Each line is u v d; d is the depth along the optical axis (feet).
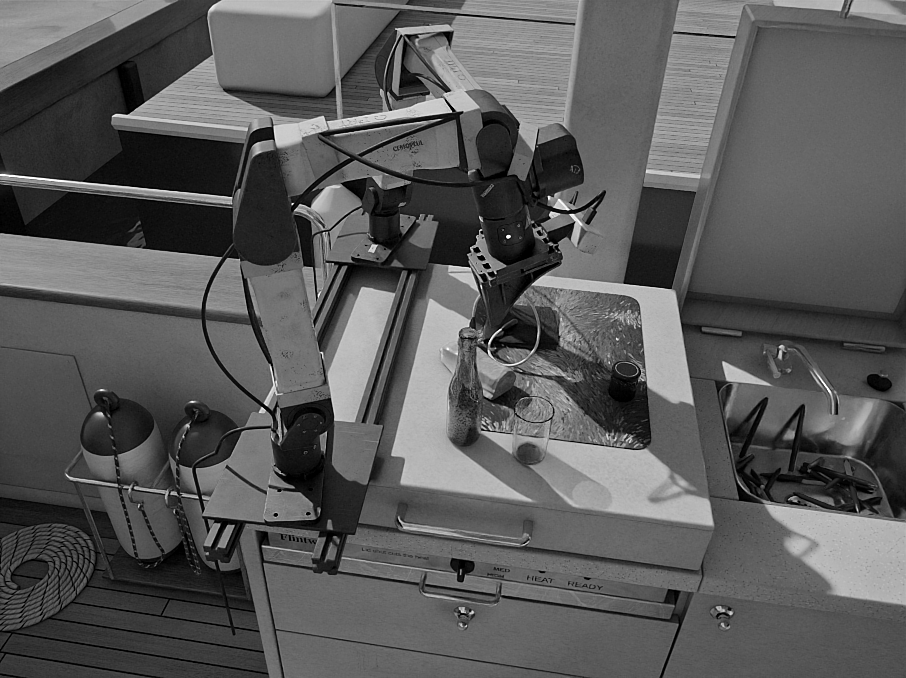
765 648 3.840
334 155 2.444
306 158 2.425
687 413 3.917
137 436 5.771
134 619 6.436
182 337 5.884
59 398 6.473
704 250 5.001
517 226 2.774
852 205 4.664
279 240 2.511
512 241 2.804
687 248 4.856
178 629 6.377
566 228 2.899
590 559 3.550
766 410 4.745
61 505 7.382
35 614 6.388
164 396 6.299
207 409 5.600
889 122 4.327
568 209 2.959
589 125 4.847
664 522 3.346
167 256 6.223
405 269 4.759
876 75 4.182
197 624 6.421
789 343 4.701
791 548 3.648
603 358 4.257
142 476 5.935
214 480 5.729
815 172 4.569
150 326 5.864
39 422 6.694
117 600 6.576
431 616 4.090
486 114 2.471
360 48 14.182
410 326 4.444
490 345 4.261
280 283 2.674
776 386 4.634
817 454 4.888
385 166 2.524
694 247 4.691
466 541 3.606
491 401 3.924
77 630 6.334
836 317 5.132
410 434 3.712
